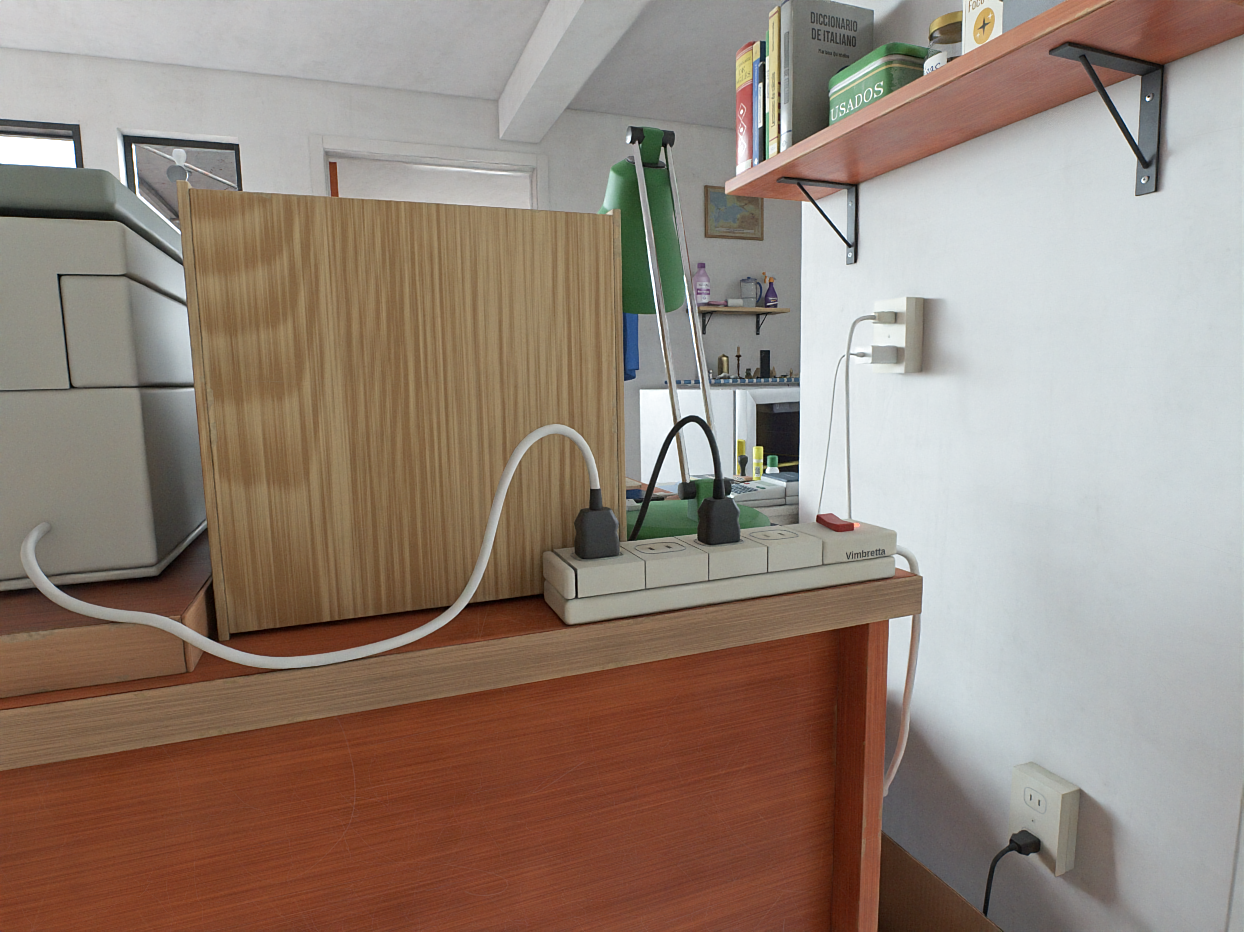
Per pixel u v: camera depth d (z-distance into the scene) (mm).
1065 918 915
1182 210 735
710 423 628
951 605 1070
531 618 444
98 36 2863
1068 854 892
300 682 370
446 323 438
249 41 2957
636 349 3500
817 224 1314
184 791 403
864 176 1155
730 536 480
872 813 552
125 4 2630
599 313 473
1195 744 755
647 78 3435
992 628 1001
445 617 399
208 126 3219
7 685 338
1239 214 687
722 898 551
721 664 525
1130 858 829
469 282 440
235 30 2860
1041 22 672
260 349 402
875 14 1136
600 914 512
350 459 427
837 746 574
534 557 476
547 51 2777
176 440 490
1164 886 793
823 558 490
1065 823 882
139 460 415
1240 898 734
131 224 437
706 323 4246
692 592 454
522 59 3149
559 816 491
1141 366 786
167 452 464
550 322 461
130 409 410
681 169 4078
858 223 1209
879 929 1038
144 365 424
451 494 451
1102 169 811
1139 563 802
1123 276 798
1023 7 721
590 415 479
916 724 1155
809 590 490
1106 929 862
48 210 392
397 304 426
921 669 1137
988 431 987
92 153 3072
